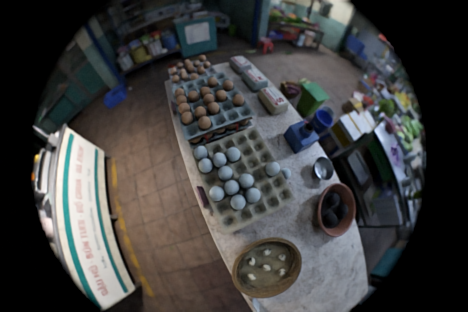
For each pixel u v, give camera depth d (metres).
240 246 0.425
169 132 1.557
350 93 1.940
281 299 0.322
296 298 0.315
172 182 1.335
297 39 2.274
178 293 0.881
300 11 2.665
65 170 0.611
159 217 1.199
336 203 0.408
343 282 0.305
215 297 0.882
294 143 0.522
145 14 1.860
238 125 0.512
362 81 1.820
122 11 1.359
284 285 0.313
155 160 1.427
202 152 0.418
